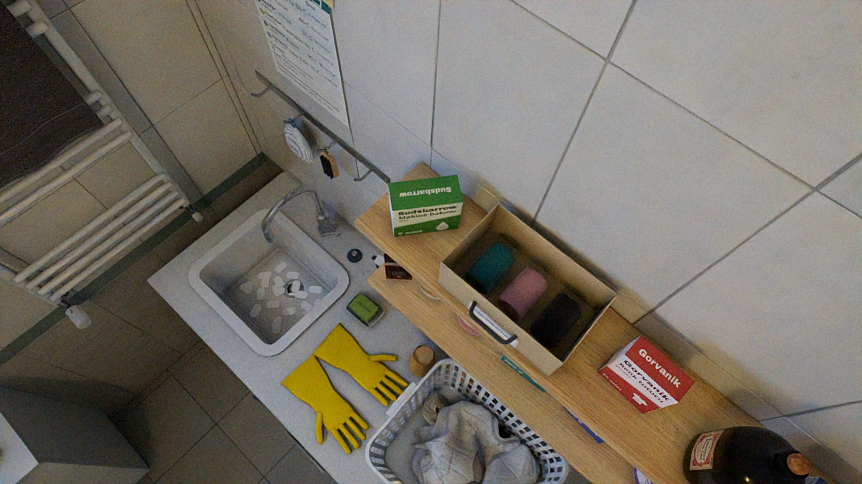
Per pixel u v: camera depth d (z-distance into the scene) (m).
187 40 1.419
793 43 0.445
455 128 0.908
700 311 0.785
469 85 0.796
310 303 1.892
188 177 1.754
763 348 0.744
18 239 1.413
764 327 0.712
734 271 0.678
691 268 0.732
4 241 1.385
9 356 1.656
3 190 1.294
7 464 1.497
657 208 0.696
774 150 0.524
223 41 1.427
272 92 1.435
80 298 1.730
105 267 1.726
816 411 0.760
